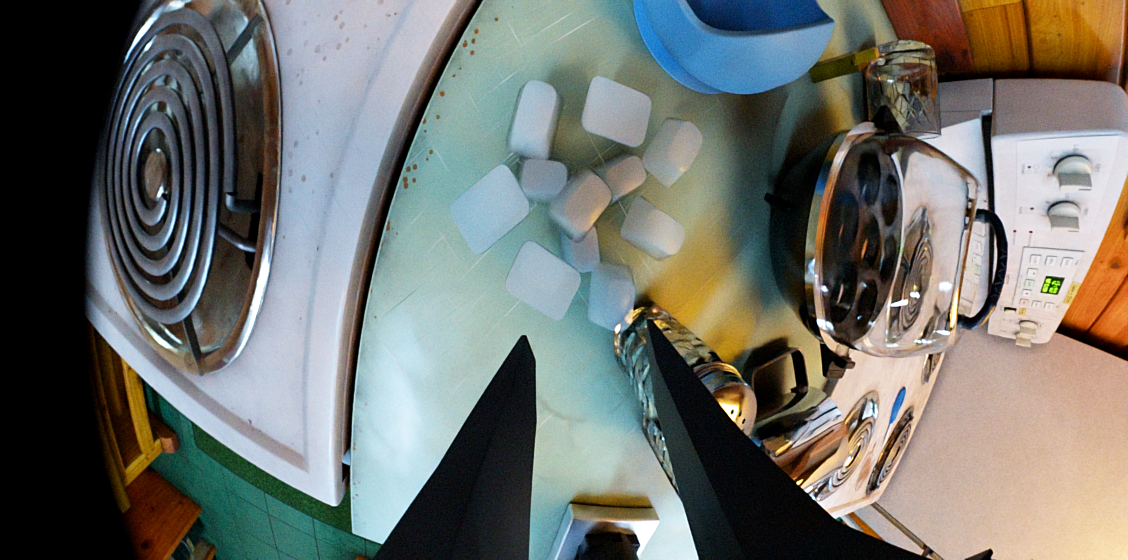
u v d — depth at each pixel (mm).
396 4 93
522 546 56
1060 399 310
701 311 218
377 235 130
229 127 53
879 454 524
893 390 452
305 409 107
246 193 86
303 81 79
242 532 506
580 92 152
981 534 385
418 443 153
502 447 54
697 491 52
